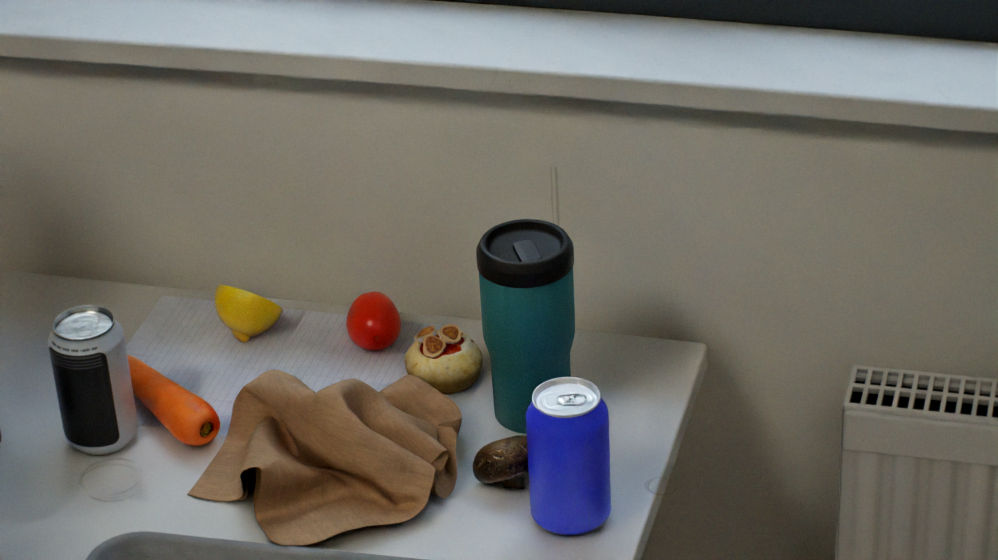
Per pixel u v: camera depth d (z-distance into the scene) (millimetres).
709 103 2006
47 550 1929
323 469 2001
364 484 1980
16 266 2345
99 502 1984
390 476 1938
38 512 1975
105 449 2032
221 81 2166
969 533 2085
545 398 1877
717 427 2222
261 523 1944
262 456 1943
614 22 2109
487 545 1910
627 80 2016
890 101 1960
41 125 2246
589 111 2081
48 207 2296
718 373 2190
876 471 2077
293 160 2191
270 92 2159
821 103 1978
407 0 2174
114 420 2022
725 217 2101
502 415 2043
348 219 2209
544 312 1970
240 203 2232
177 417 2028
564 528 1899
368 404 1977
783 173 2062
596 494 1890
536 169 2127
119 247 2298
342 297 2258
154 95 2194
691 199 2101
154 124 2211
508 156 2127
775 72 2010
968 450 2039
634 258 2149
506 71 2042
